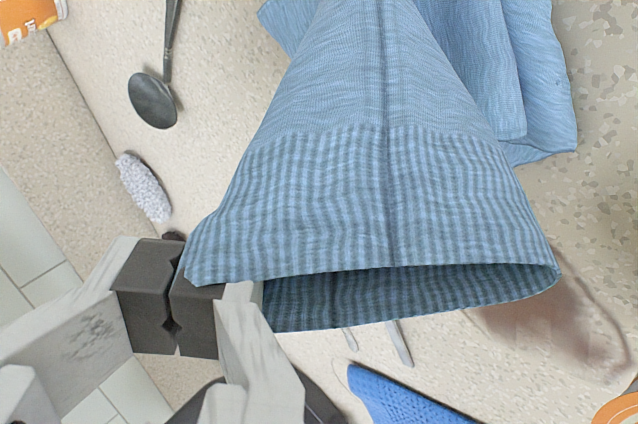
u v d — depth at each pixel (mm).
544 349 205
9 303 474
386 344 306
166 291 81
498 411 257
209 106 295
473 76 137
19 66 421
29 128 438
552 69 129
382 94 93
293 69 104
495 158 96
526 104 139
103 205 504
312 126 92
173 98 325
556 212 163
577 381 202
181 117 333
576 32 128
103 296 77
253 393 62
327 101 94
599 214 152
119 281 80
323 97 95
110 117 443
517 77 133
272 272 82
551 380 213
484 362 241
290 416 60
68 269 508
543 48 126
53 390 74
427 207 85
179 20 264
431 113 95
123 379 588
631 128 131
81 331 75
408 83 96
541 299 189
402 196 86
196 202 407
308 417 445
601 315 174
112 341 82
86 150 479
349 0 106
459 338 245
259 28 220
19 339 67
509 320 209
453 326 243
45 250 487
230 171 326
